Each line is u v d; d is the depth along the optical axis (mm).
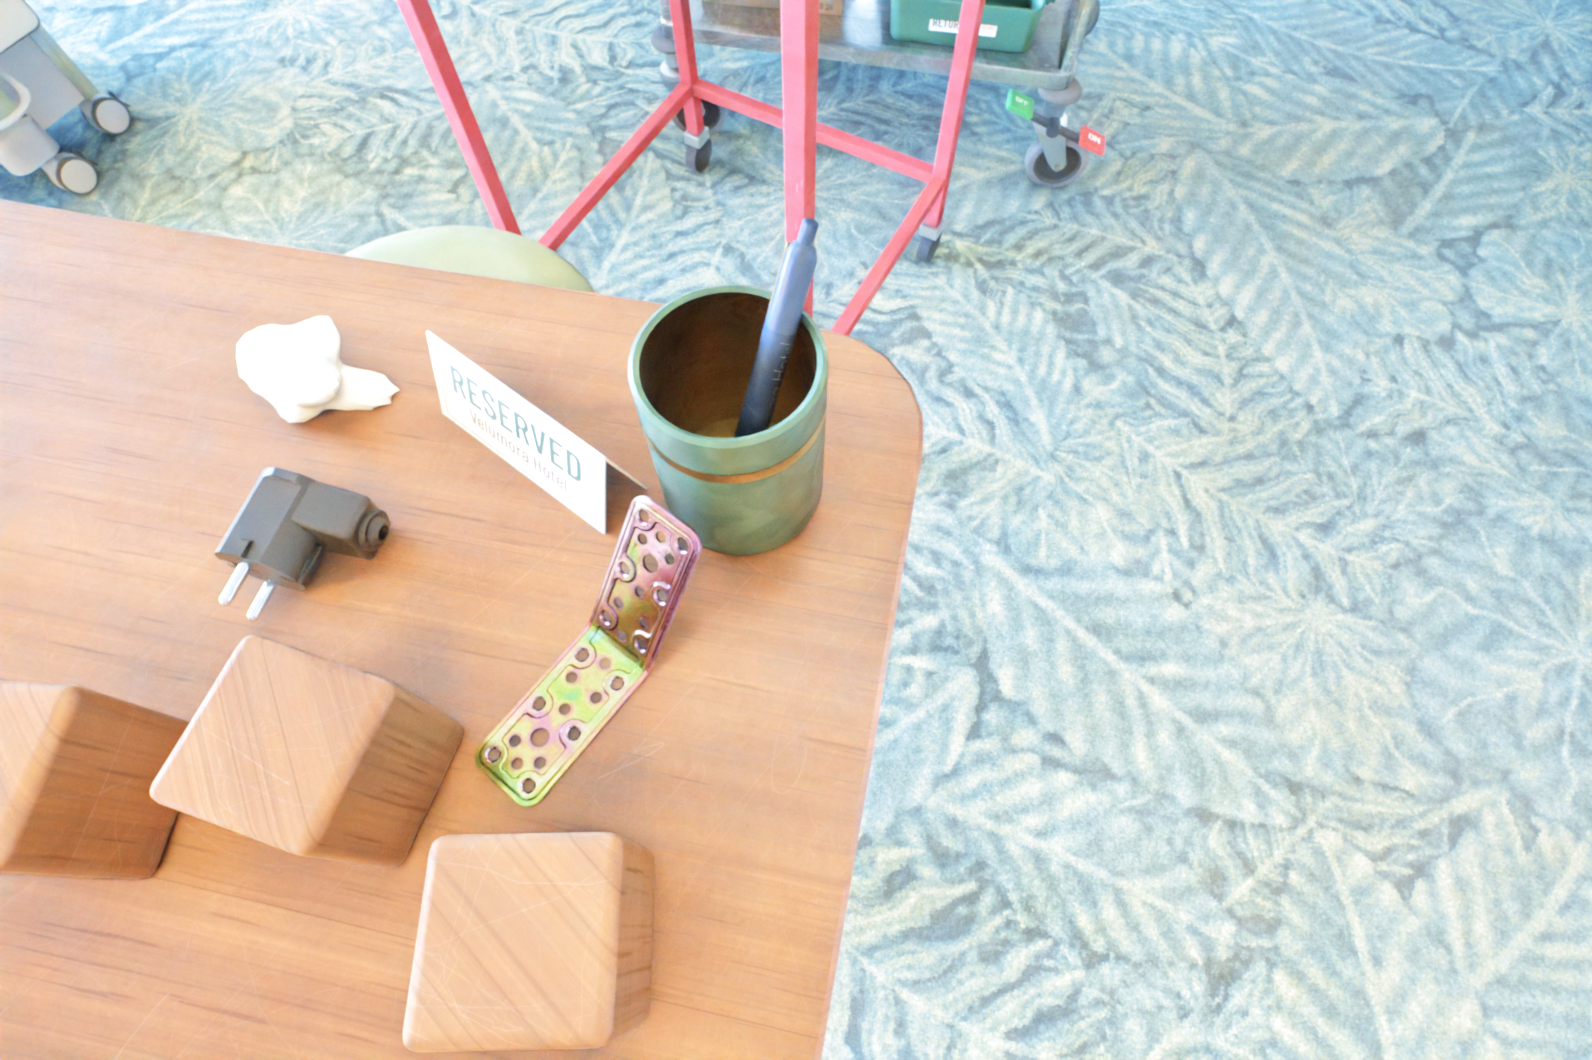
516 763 340
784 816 330
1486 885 1146
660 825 329
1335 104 1804
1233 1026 1077
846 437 403
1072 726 1242
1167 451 1439
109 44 1917
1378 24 1914
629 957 266
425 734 310
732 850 325
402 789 305
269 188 1722
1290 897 1141
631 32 1922
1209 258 1621
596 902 251
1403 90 1820
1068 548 1363
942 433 1457
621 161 1460
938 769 1218
